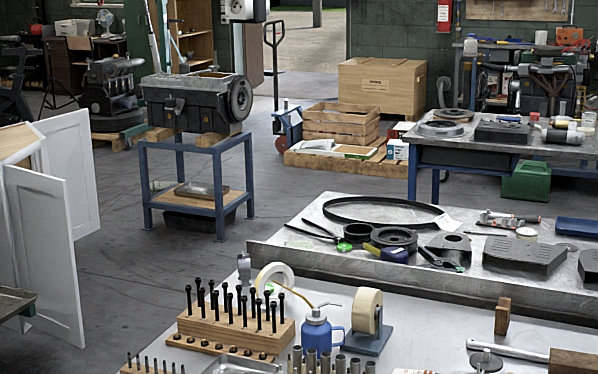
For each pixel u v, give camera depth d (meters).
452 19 7.470
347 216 2.506
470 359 1.576
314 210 2.568
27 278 3.263
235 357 1.609
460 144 3.522
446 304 1.893
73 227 4.310
